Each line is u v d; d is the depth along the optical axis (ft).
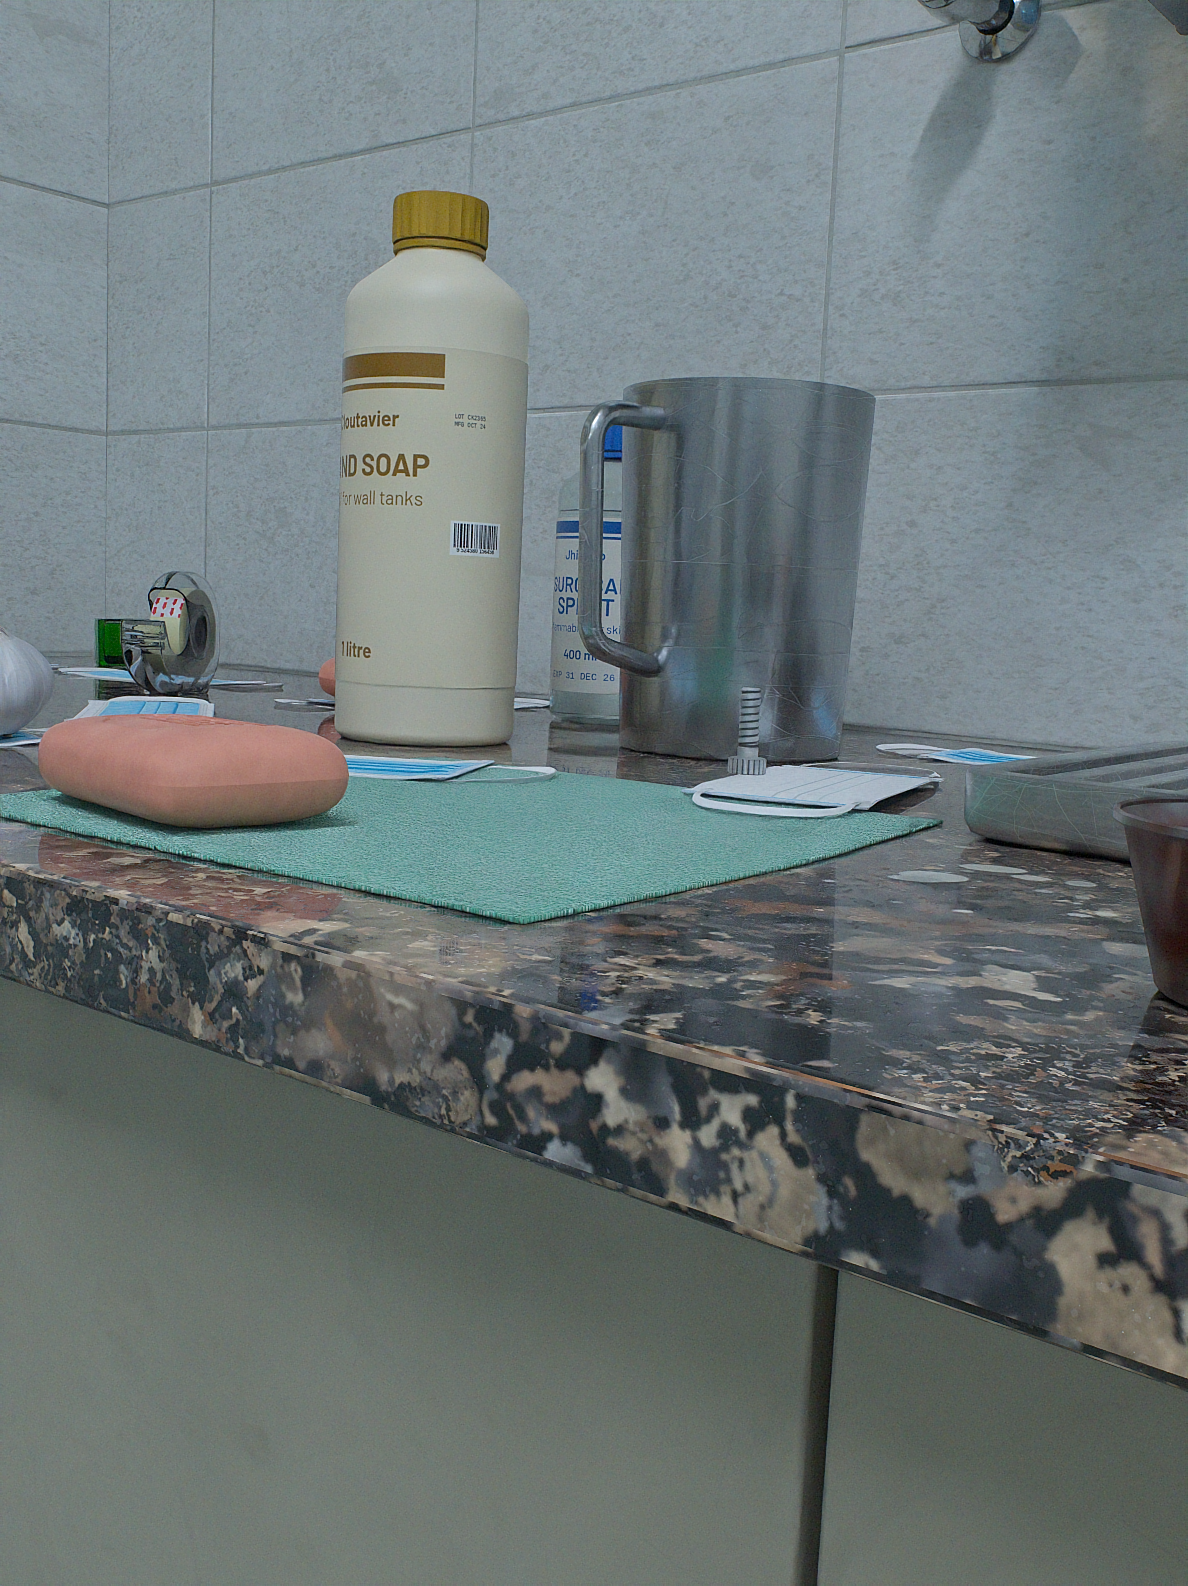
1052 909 1.225
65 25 4.297
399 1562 1.173
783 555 2.230
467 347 2.217
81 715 2.517
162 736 1.370
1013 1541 0.849
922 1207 0.724
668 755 2.309
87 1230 1.415
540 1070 0.871
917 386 2.909
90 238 4.433
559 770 2.056
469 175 3.586
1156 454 2.638
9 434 4.305
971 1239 0.709
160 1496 1.370
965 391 2.851
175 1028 1.088
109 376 4.525
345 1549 1.213
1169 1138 0.689
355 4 3.779
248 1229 1.263
